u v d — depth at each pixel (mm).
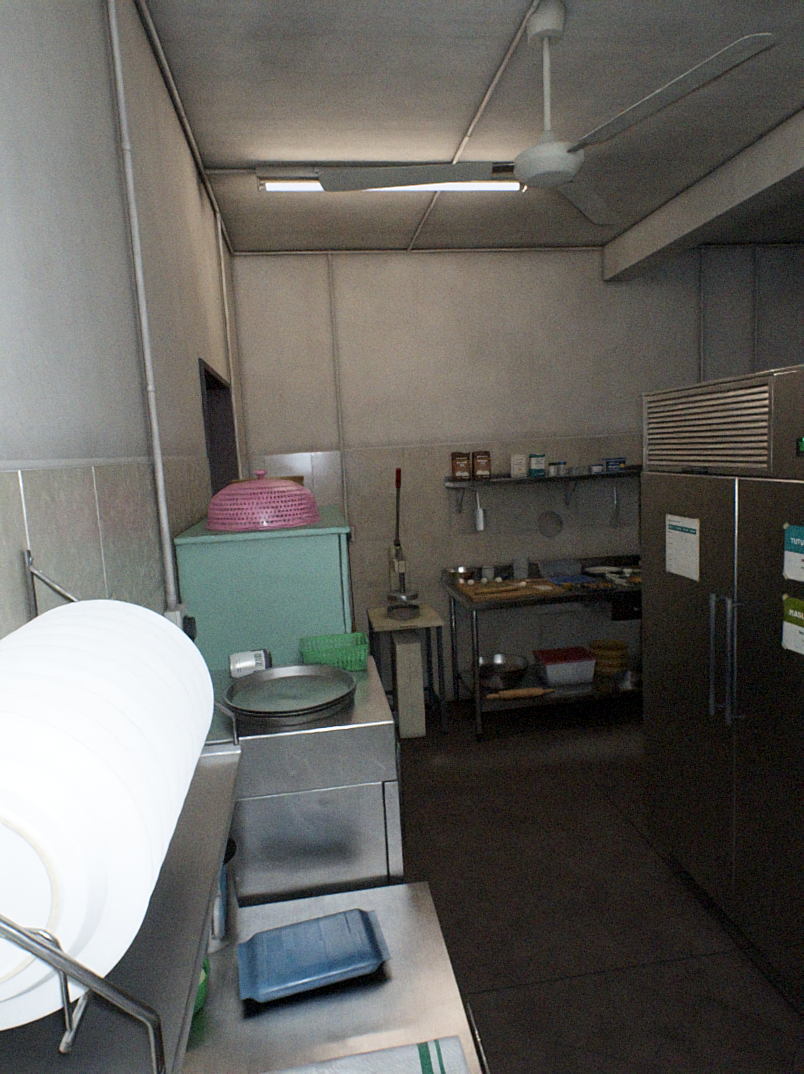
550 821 3133
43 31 1087
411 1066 993
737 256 4590
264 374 4239
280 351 4237
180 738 575
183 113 2413
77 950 440
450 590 4296
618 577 4216
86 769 429
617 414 4600
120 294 1442
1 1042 477
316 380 4289
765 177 2903
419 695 4077
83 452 1125
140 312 1553
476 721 3985
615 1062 1921
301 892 1411
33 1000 448
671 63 2295
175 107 2402
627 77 2367
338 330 4272
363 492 4409
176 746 574
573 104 2534
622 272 4259
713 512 2189
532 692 4044
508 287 4393
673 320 4578
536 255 4395
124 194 1545
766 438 1937
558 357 4495
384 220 3699
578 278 4452
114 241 1426
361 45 2093
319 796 1393
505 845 2966
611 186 3384
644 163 3122
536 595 3944
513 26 2041
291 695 1524
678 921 2456
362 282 4259
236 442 3533
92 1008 501
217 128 2570
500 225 3893
